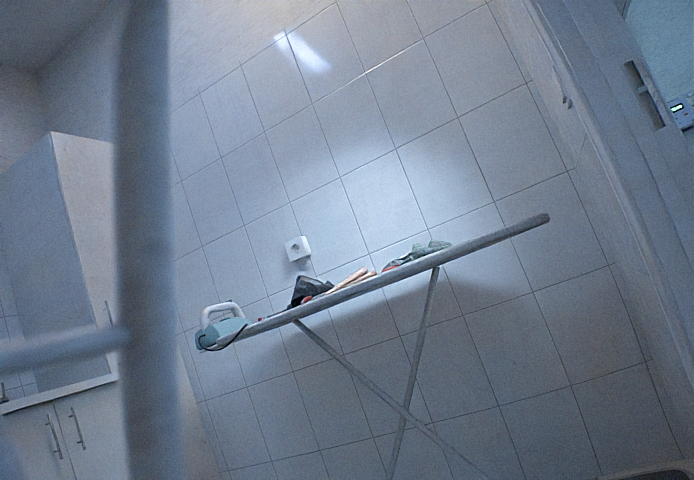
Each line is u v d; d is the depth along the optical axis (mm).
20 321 2068
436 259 1264
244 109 2018
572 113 1048
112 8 2390
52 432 1449
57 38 2479
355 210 1803
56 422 1504
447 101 1659
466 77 1631
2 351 81
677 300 776
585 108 851
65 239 1916
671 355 997
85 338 98
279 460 1942
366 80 1786
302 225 1900
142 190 110
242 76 2023
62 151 1993
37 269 2004
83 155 2093
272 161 1960
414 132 1708
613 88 810
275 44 1954
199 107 2120
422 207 1694
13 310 2063
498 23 1585
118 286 111
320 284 1585
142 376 109
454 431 1645
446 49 1660
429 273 1683
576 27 845
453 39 1650
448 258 1270
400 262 1456
